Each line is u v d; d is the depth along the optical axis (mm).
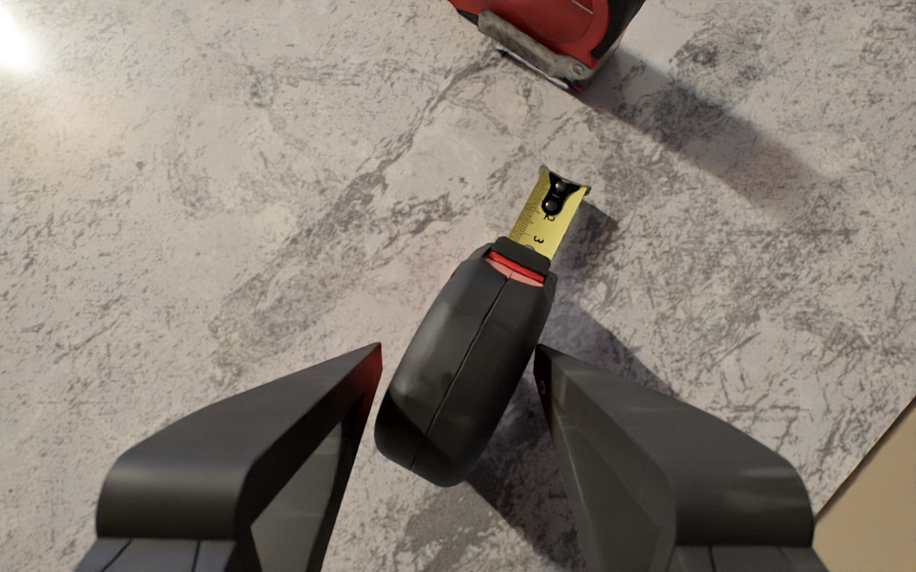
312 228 204
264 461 75
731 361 191
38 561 180
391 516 182
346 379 112
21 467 187
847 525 181
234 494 68
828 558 179
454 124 212
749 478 70
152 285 200
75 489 185
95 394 192
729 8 222
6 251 204
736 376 190
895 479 184
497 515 181
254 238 203
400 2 225
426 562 178
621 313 195
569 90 215
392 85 216
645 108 213
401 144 211
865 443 184
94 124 215
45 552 181
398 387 121
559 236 190
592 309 196
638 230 202
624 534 101
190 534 68
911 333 192
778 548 68
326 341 195
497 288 129
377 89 216
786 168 206
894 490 183
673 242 201
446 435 119
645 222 203
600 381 109
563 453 119
